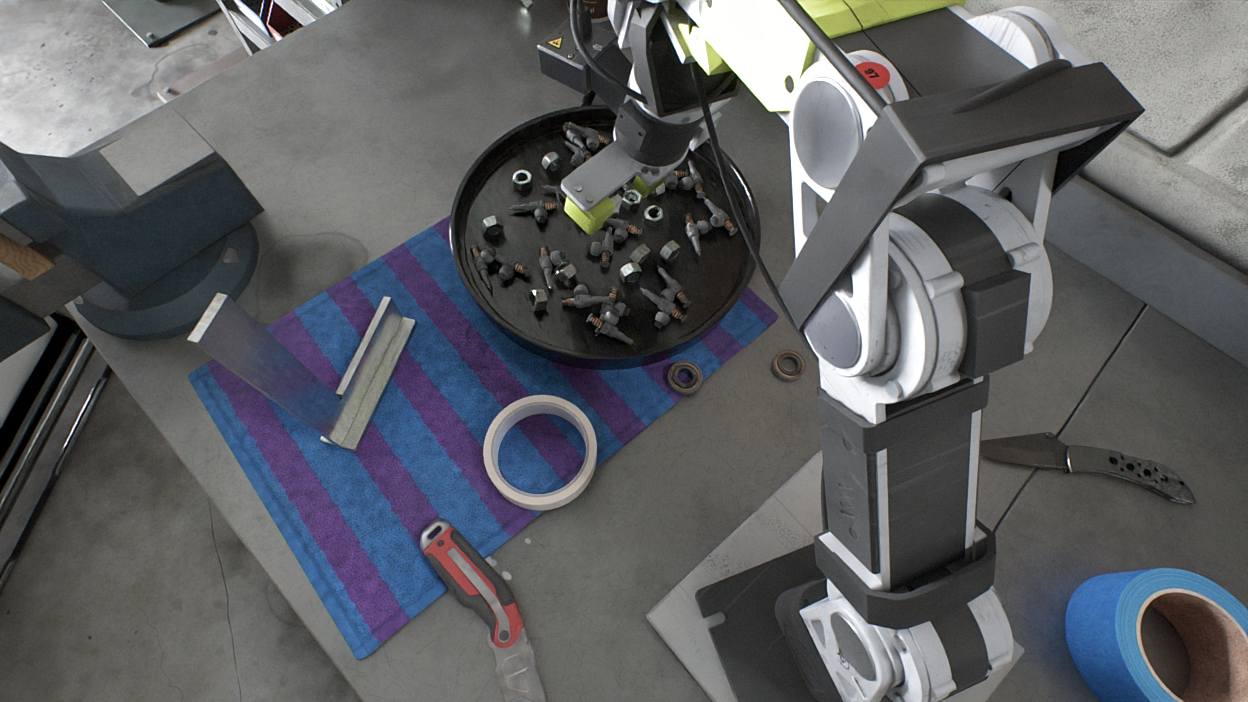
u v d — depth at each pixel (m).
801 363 0.549
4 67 1.908
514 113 0.682
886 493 0.273
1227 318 0.548
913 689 0.302
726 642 0.437
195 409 0.527
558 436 0.519
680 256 0.578
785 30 0.215
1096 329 0.579
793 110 0.216
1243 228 0.522
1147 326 0.581
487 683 0.443
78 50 1.946
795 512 0.486
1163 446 0.530
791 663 0.432
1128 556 0.490
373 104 0.683
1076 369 0.560
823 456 0.302
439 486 0.498
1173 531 0.499
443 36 0.733
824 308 0.238
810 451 0.522
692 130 0.401
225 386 0.532
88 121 1.820
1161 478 0.514
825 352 0.249
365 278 0.581
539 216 0.582
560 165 0.614
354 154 0.652
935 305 0.205
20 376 1.281
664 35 0.327
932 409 0.259
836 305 0.229
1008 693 0.447
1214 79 0.472
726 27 0.250
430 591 0.464
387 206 0.623
